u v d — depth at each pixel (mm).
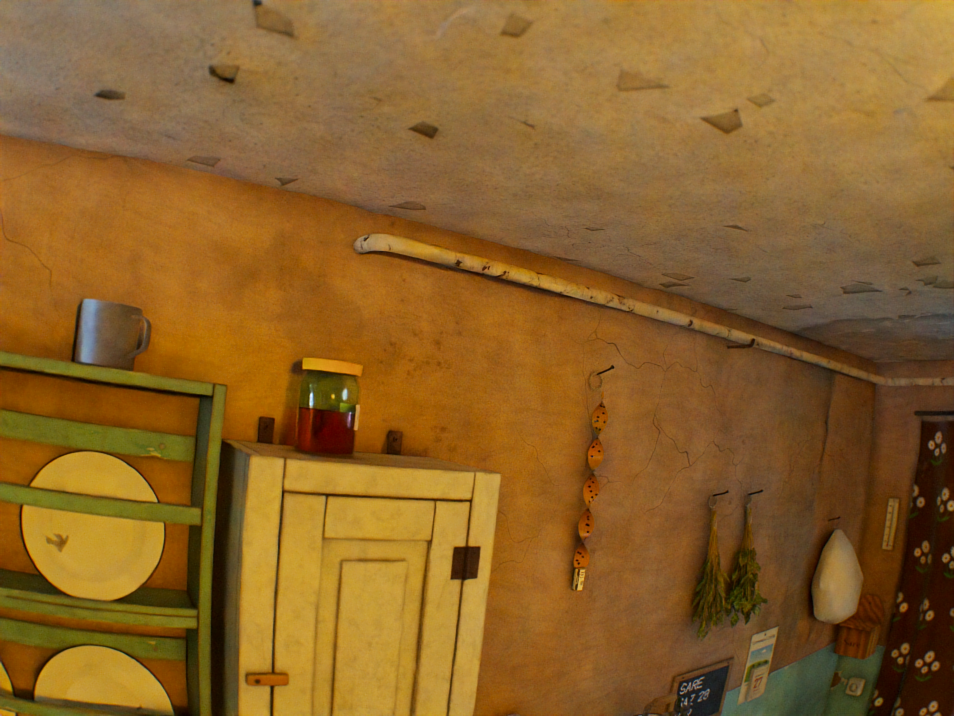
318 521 773
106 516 718
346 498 794
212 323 926
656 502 1391
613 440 1325
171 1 470
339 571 792
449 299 1138
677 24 461
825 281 1142
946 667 1462
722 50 483
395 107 682
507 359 1195
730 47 476
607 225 1008
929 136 517
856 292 1183
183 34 529
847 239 884
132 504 736
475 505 889
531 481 1213
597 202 914
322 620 776
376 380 1062
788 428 1692
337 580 790
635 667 1355
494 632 1160
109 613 705
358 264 1052
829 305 1319
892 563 1843
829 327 1566
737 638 1563
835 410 1854
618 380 1337
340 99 665
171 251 896
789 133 606
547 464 1234
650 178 797
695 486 1463
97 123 733
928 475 1771
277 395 975
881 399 2017
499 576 1169
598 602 1296
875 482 1981
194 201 915
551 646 1229
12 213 765
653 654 1386
